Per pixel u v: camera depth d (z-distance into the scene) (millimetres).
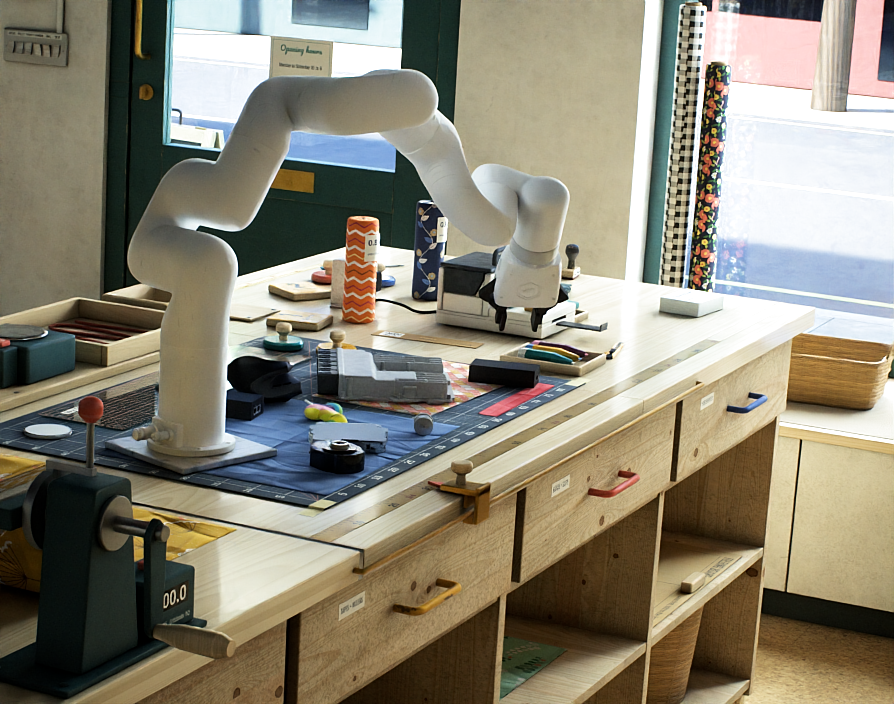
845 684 4943
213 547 2764
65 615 2292
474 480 3125
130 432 3264
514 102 5977
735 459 4596
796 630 5285
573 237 5975
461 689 3402
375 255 4093
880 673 5022
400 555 2891
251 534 2825
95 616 2299
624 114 5845
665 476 3895
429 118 3193
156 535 2270
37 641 2310
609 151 5883
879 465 5154
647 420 3763
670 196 5826
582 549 4028
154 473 3060
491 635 3361
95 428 3275
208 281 3068
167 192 3154
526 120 5971
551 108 5933
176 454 3115
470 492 3036
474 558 3183
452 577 3122
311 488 3030
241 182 3095
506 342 4022
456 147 3288
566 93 5906
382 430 3285
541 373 3796
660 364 3916
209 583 2628
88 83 6566
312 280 4478
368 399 3512
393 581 2949
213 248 3068
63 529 2284
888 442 5124
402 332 4057
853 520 5207
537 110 5952
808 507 5251
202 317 3085
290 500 2971
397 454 3225
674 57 5891
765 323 4321
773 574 5321
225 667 2571
